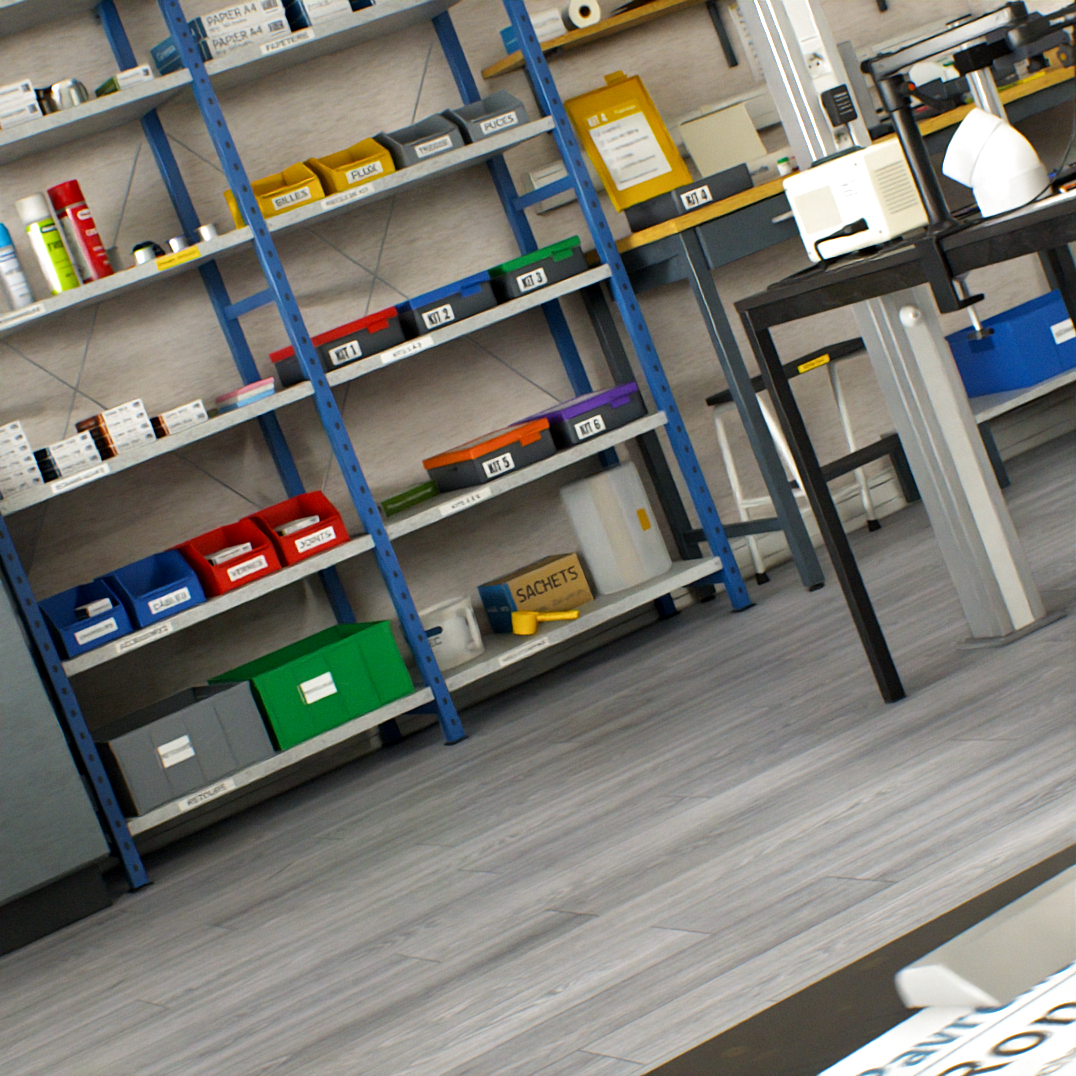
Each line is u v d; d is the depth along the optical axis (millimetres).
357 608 6781
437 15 6860
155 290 6631
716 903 4047
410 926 4668
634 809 4907
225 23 6290
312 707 6253
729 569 6666
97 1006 4998
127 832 6031
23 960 5734
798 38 5025
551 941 4198
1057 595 5364
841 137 5063
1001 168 4389
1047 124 7516
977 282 7564
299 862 5637
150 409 6606
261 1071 4093
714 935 3878
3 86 6076
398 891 4985
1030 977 646
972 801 4064
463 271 6955
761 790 4669
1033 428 7551
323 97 6836
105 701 6514
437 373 6908
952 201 7550
